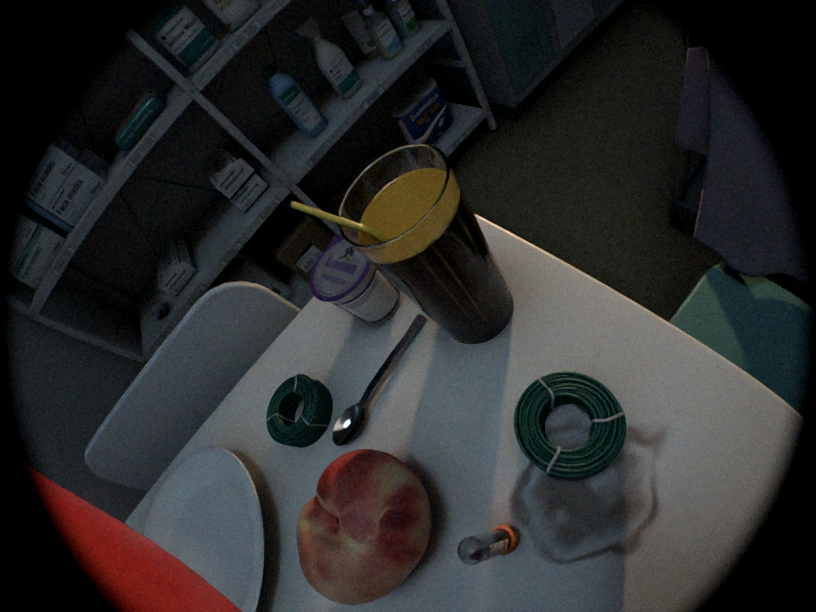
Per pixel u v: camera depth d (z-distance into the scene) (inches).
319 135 45.23
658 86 45.95
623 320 9.55
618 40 53.55
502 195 51.77
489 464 9.76
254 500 12.17
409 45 44.57
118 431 16.52
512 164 53.34
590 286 10.40
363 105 43.82
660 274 36.46
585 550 7.80
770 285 16.59
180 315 45.26
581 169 46.86
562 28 49.28
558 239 44.34
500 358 10.88
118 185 33.44
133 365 46.82
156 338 44.97
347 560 7.52
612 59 52.40
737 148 13.19
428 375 11.86
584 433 8.91
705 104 13.76
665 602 6.51
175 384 16.87
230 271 52.72
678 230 37.20
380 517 7.67
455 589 8.78
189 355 16.49
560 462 8.09
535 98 56.25
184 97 32.71
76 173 32.31
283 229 53.52
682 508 7.18
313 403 12.55
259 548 11.27
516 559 8.43
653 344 8.92
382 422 11.98
